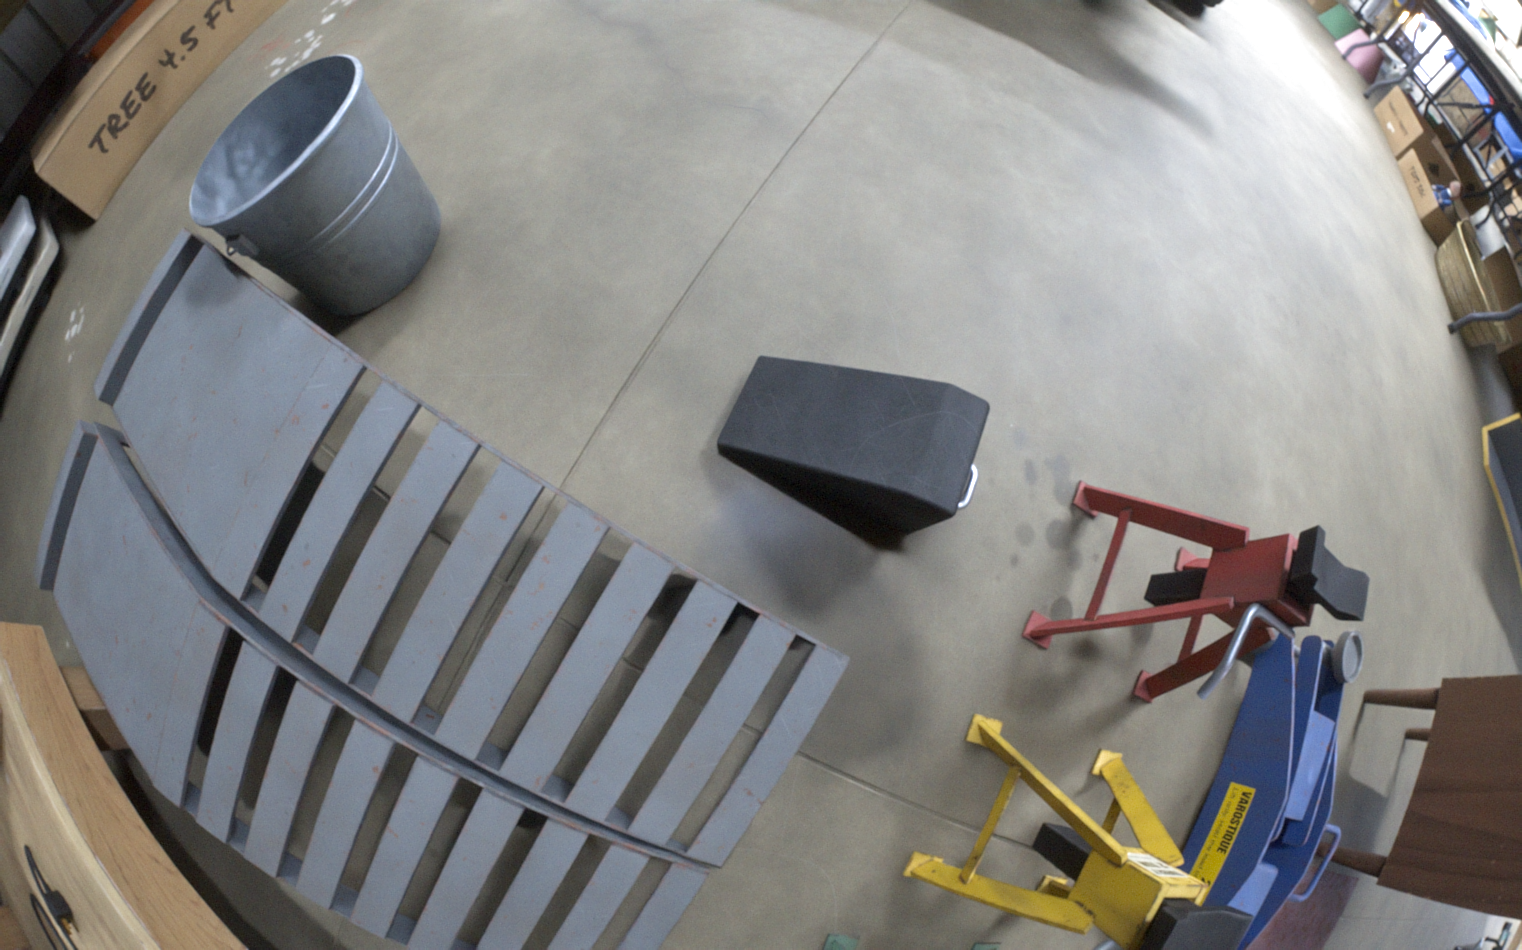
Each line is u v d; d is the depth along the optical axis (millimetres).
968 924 397
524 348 544
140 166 724
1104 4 749
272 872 301
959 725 451
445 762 374
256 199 330
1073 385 527
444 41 700
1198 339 543
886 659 468
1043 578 481
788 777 444
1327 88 798
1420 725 374
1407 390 529
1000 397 525
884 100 629
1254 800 324
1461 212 656
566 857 385
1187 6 803
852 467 415
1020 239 572
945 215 579
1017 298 552
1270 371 533
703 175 594
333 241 435
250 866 397
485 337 549
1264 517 486
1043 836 356
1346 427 512
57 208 770
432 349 547
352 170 399
